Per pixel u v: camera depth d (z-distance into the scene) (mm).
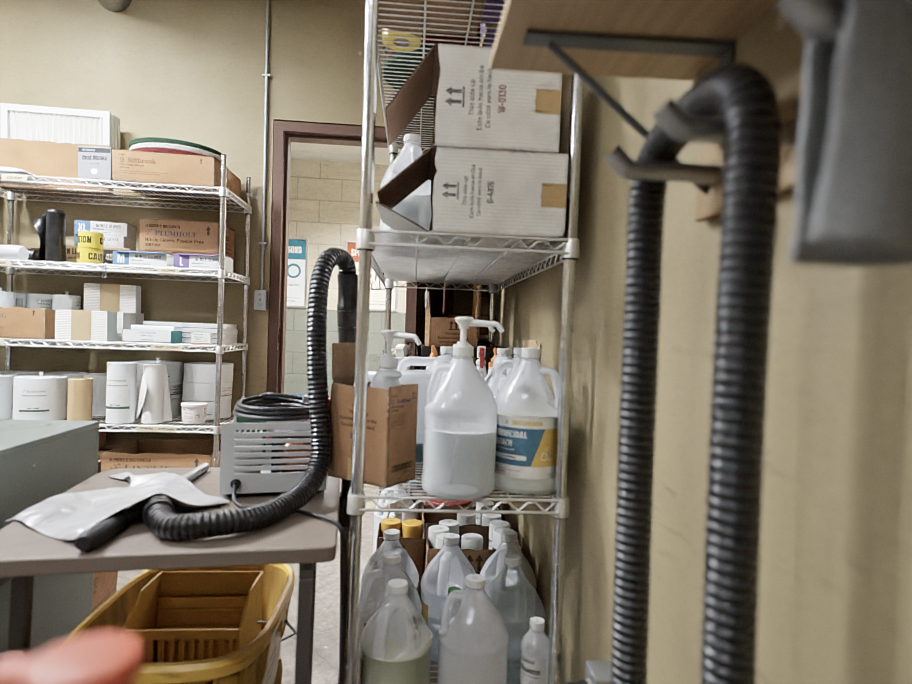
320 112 3303
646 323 725
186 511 1218
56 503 1186
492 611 1308
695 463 781
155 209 3257
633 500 731
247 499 1311
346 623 1146
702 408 767
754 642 519
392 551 1465
